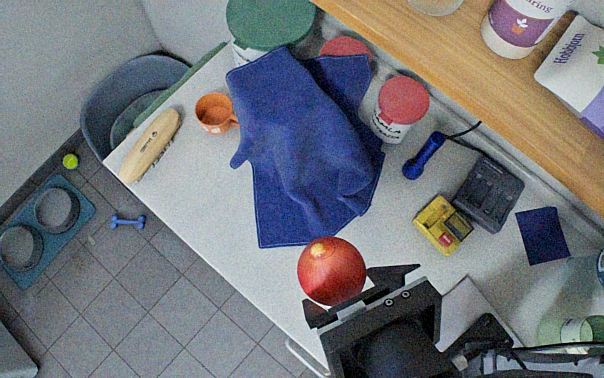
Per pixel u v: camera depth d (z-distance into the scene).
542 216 0.774
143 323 1.559
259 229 0.759
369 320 0.310
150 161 0.767
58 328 1.544
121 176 0.755
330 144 0.718
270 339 1.548
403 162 0.807
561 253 0.751
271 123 0.635
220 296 1.596
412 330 0.303
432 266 0.744
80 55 1.469
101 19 1.436
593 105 0.379
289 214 0.768
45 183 1.720
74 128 1.702
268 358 1.526
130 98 1.790
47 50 1.330
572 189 0.418
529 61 0.450
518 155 0.761
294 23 0.727
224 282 1.613
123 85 1.708
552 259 0.747
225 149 0.812
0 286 1.588
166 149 0.807
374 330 0.303
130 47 1.661
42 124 1.533
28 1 1.146
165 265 1.630
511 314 0.717
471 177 0.769
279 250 0.752
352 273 0.392
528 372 0.232
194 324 1.561
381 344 0.298
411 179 0.792
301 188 0.750
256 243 0.755
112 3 1.427
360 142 0.714
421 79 0.799
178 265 1.631
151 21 1.637
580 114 0.394
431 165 0.806
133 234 1.667
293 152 0.678
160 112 0.836
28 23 1.198
